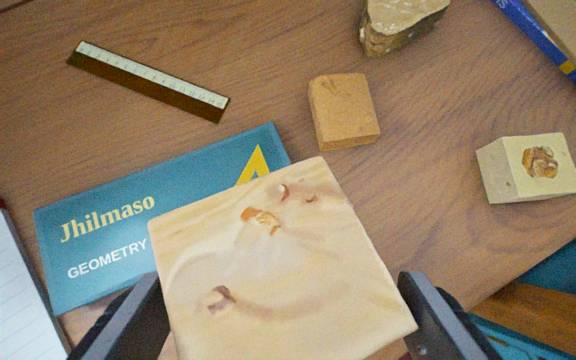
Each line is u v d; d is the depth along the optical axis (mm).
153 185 229
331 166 259
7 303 220
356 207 250
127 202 226
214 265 93
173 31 291
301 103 273
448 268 239
